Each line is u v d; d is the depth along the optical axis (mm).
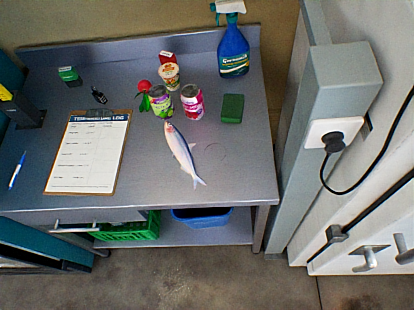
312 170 672
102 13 1000
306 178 712
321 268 1083
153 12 998
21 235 1111
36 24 1038
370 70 432
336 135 505
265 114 925
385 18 438
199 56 1084
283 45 1121
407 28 386
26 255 1134
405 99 386
